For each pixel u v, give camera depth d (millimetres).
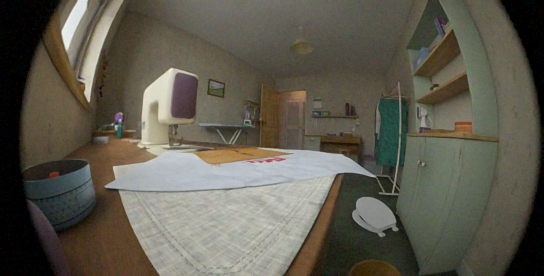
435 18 427
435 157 600
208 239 63
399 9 1026
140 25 1057
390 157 1877
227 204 106
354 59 2717
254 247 62
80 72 303
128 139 627
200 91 2244
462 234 303
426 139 739
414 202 800
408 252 628
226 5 1360
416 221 683
